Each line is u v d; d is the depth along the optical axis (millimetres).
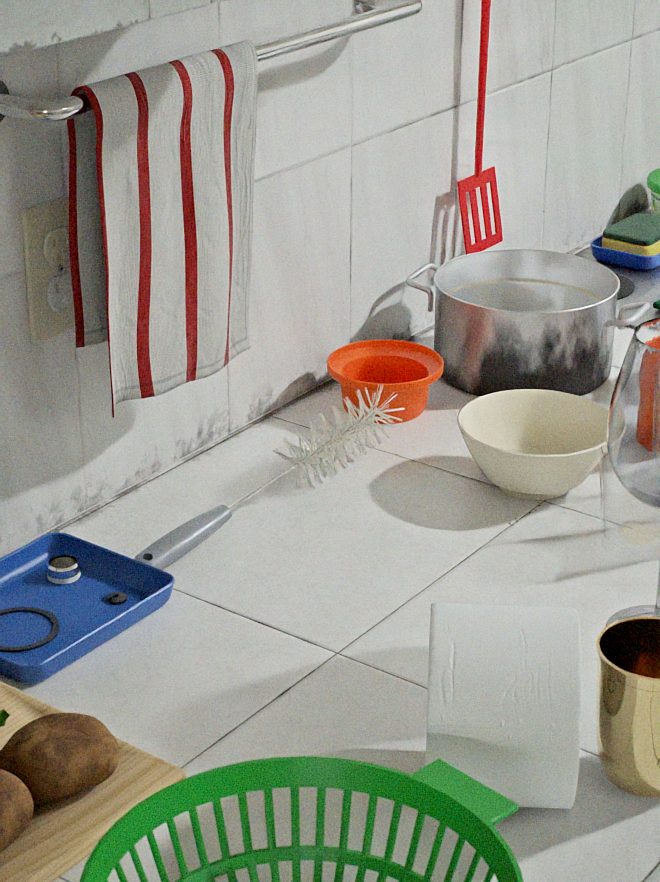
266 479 1602
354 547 1486
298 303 1729
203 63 1404
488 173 1924
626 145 2235
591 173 2175
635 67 2199
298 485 1586
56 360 1462
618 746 1155
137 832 996
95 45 1404
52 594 1405
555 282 1882
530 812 1157
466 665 1101
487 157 1957
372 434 1691
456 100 1872
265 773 1040
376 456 1646
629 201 2284
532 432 1631
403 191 1833
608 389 1790
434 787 1017
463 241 1961
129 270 1387
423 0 1772
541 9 1970
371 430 1633
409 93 1794
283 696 1281
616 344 1901
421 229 1881
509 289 1896
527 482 1533
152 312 1418
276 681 1299
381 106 1759
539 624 1123
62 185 1414
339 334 1803
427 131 1841
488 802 1006
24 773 1114
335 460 1639
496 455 1521
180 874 1100
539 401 1631
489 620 1127
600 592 1418
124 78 1339
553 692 1092
